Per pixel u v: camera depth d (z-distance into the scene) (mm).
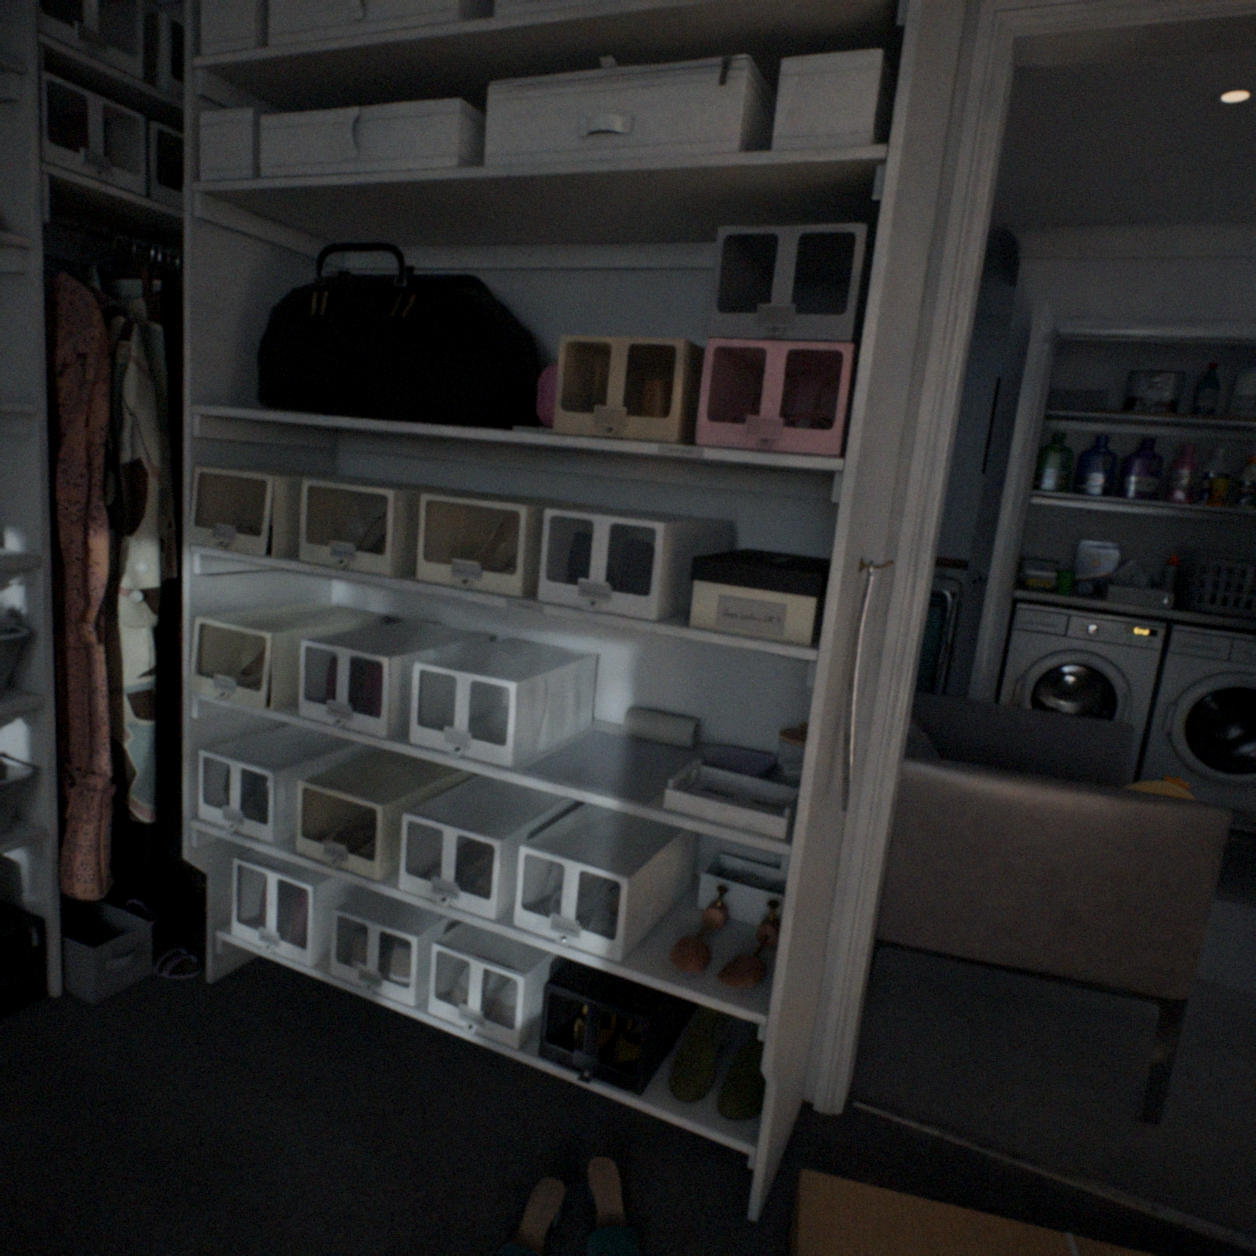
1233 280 3405
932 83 1302
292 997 2048
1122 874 1823
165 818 2601
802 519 1713
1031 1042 2151
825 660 1305
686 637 1394
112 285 1921
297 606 2084
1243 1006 2405
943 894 1920
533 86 1389
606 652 1927
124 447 1791
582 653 1867
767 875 1808
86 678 1853
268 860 2004
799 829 1356
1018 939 1897
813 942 1623
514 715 1569
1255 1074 2110
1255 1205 1701
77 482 1743
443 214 1686
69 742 1926
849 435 1249
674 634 1402
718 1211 1566
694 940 1581
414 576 1665
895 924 1958
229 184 1655
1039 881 1865
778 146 1249
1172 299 3494
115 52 1761
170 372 1919
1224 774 3725
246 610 1963
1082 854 1836
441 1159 1622
